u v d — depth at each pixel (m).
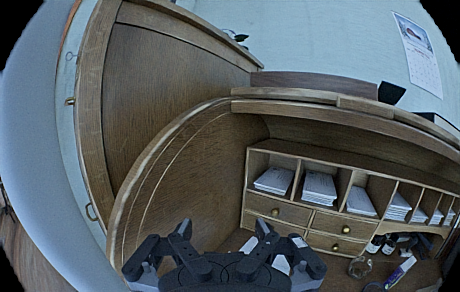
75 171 0.425
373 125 0.153
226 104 0.262
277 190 0.359
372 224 0.224
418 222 0.146
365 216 0.237
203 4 0.662
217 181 0.285
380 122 0.145
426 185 0.127
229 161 0.310
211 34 0.303
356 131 0.294
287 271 0.261
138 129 0.229
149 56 0.203
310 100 0.254
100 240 0.532
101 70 0.135
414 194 0.166
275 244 0.109
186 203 0.221
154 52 0.208
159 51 0.216
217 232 0.324
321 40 0.448
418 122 0.125
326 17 0.385
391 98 0.244
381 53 0.308
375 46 0.312
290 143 0.434
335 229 0.277
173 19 0.204
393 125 0.132
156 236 0.114
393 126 0.132
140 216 0.151
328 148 0.405
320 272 0.067
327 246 0.293
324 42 0.444
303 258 0.086
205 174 0.250
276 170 0.468
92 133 0.151
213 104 0.232
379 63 0.334
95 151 0.160
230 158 0.311
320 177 0.385
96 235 0.514
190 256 0.087
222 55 0.365
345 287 0.185
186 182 0.214
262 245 0.102
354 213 0.255
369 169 0.225
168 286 0.061
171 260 0.204
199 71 0.318
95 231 0.512
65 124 0.351
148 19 0.163
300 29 0.476
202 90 0.343
